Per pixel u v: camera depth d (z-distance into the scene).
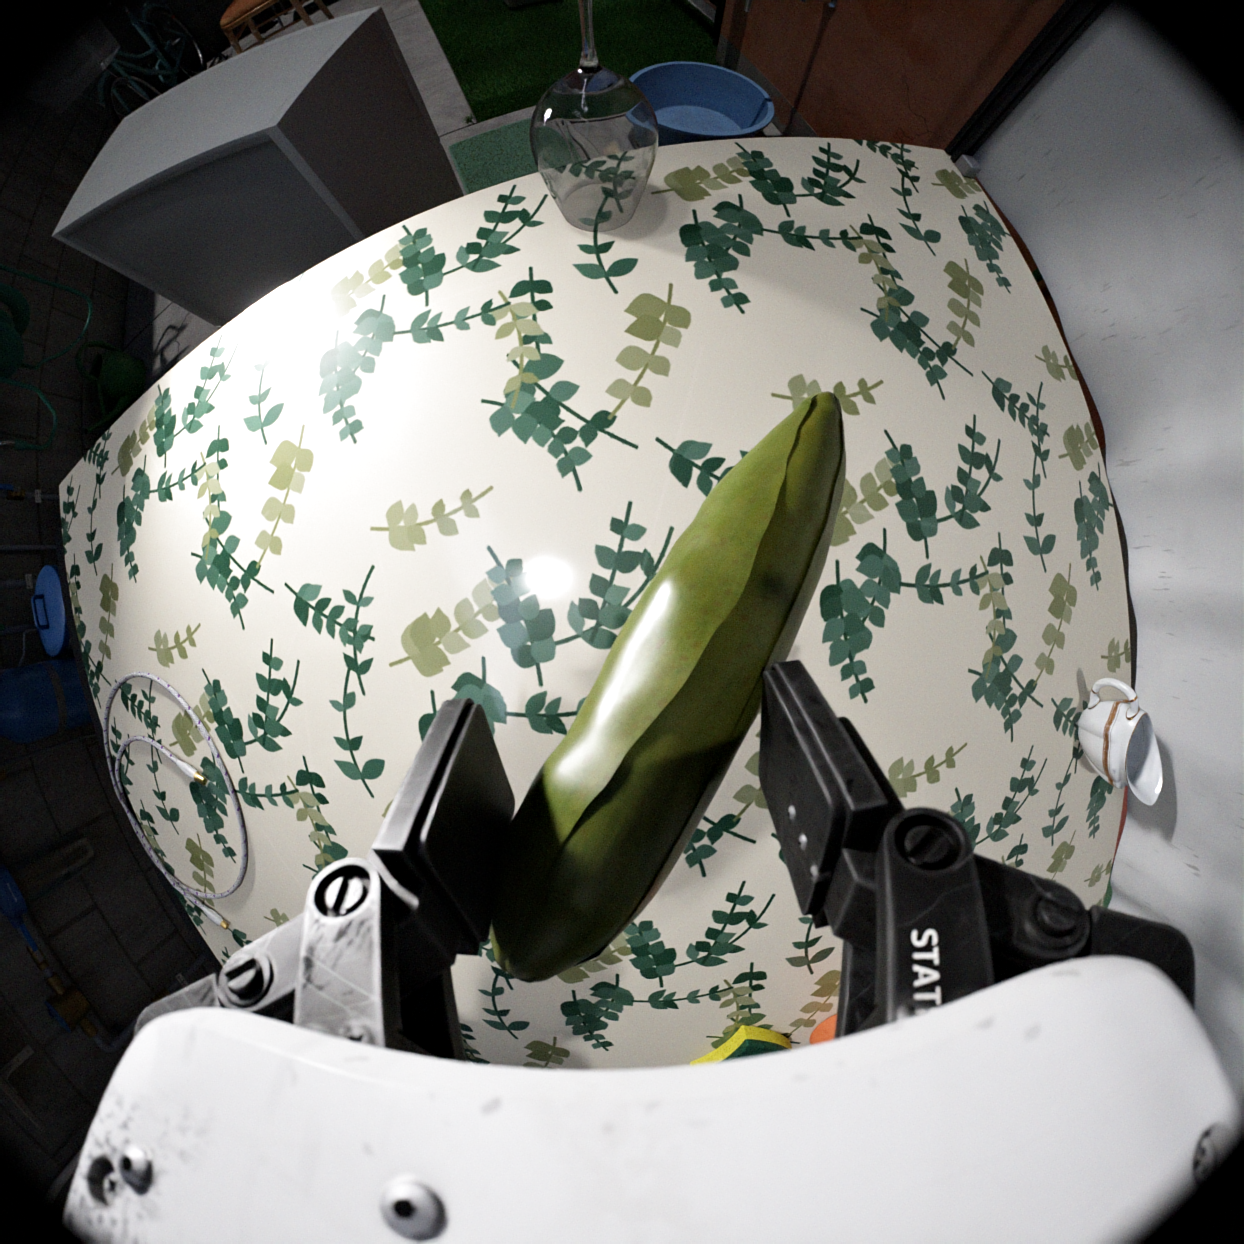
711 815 0.315
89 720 0.689
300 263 0.679
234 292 0.758
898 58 0.416
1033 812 0.315
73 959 0.461
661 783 0.080
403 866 0.057
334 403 0.288
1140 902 0.271
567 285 0.278
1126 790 0.616
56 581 0.608
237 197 0.427
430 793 0.067
